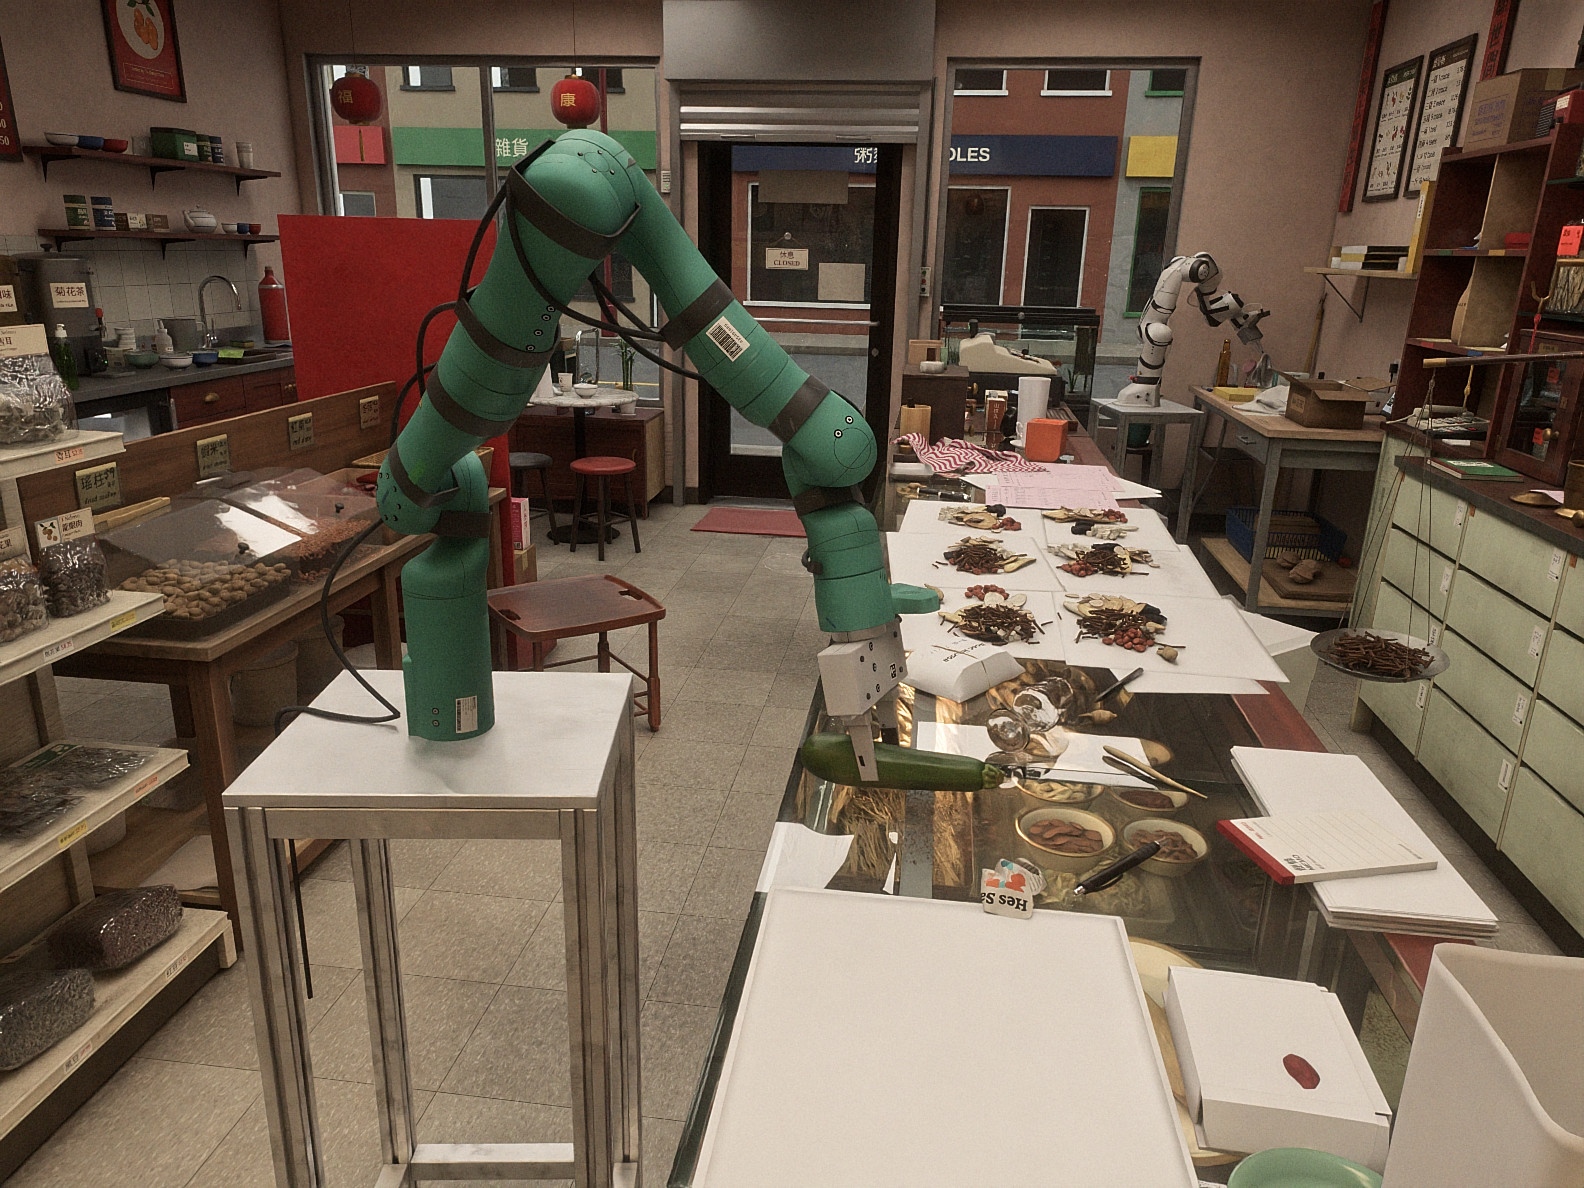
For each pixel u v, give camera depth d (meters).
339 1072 2.042
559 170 0.878
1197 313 5.855
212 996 2.238
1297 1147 0.646
